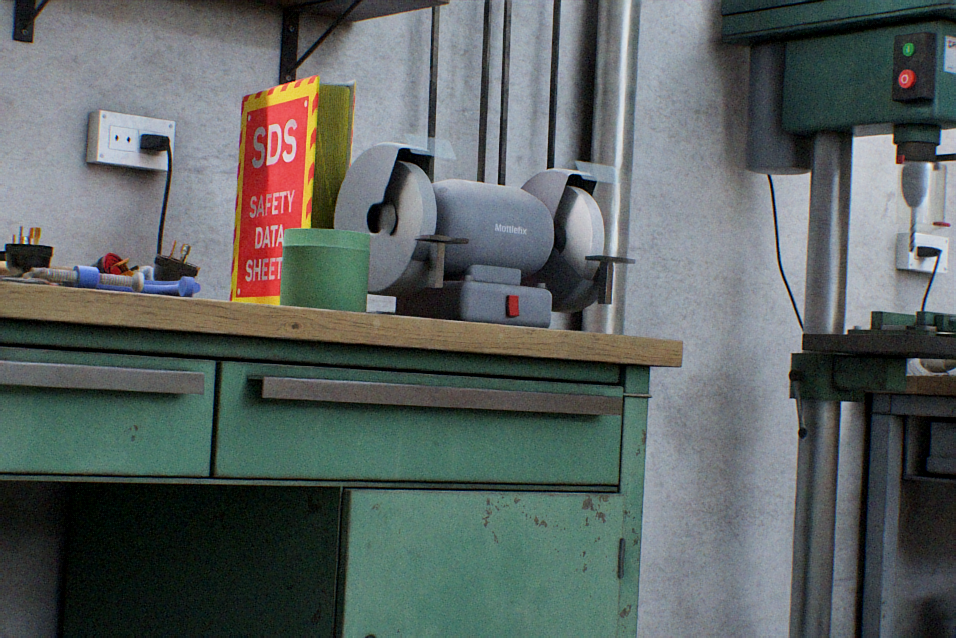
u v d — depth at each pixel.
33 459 2.056
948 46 3.308
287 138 2.627
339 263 2.306
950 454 3.833
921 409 3.819
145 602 2.627
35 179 2.794
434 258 2.412
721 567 3.674
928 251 3.958
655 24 3.562
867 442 3.936
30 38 2.782
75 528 2.785
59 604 2.819
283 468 2.252
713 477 3.660
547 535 2.488
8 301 2.008
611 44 3.387
